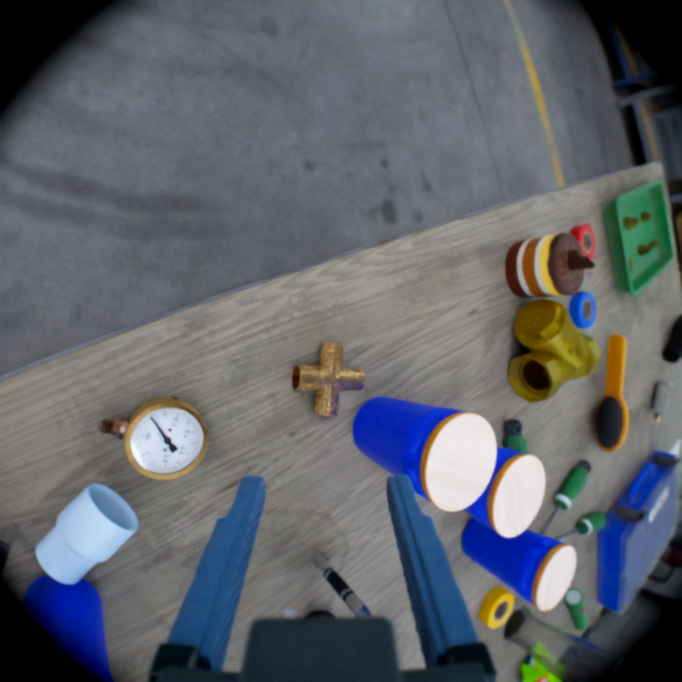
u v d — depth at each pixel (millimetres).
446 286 457
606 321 679
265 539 354
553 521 624
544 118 1866
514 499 340
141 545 296
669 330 878
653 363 825
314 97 1197
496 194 1675
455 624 104
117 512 280
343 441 394
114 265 938
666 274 853
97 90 875
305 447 371
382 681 61
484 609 528
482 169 1622
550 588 394
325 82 1213
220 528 145
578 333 494
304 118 1184
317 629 72
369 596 423
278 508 360
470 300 480
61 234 868
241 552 135
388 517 430
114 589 285
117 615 285
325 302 374
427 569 126
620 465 758
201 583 117
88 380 273
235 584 123
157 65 946
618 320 708
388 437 331
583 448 660
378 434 346
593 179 643
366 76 1294
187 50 982
